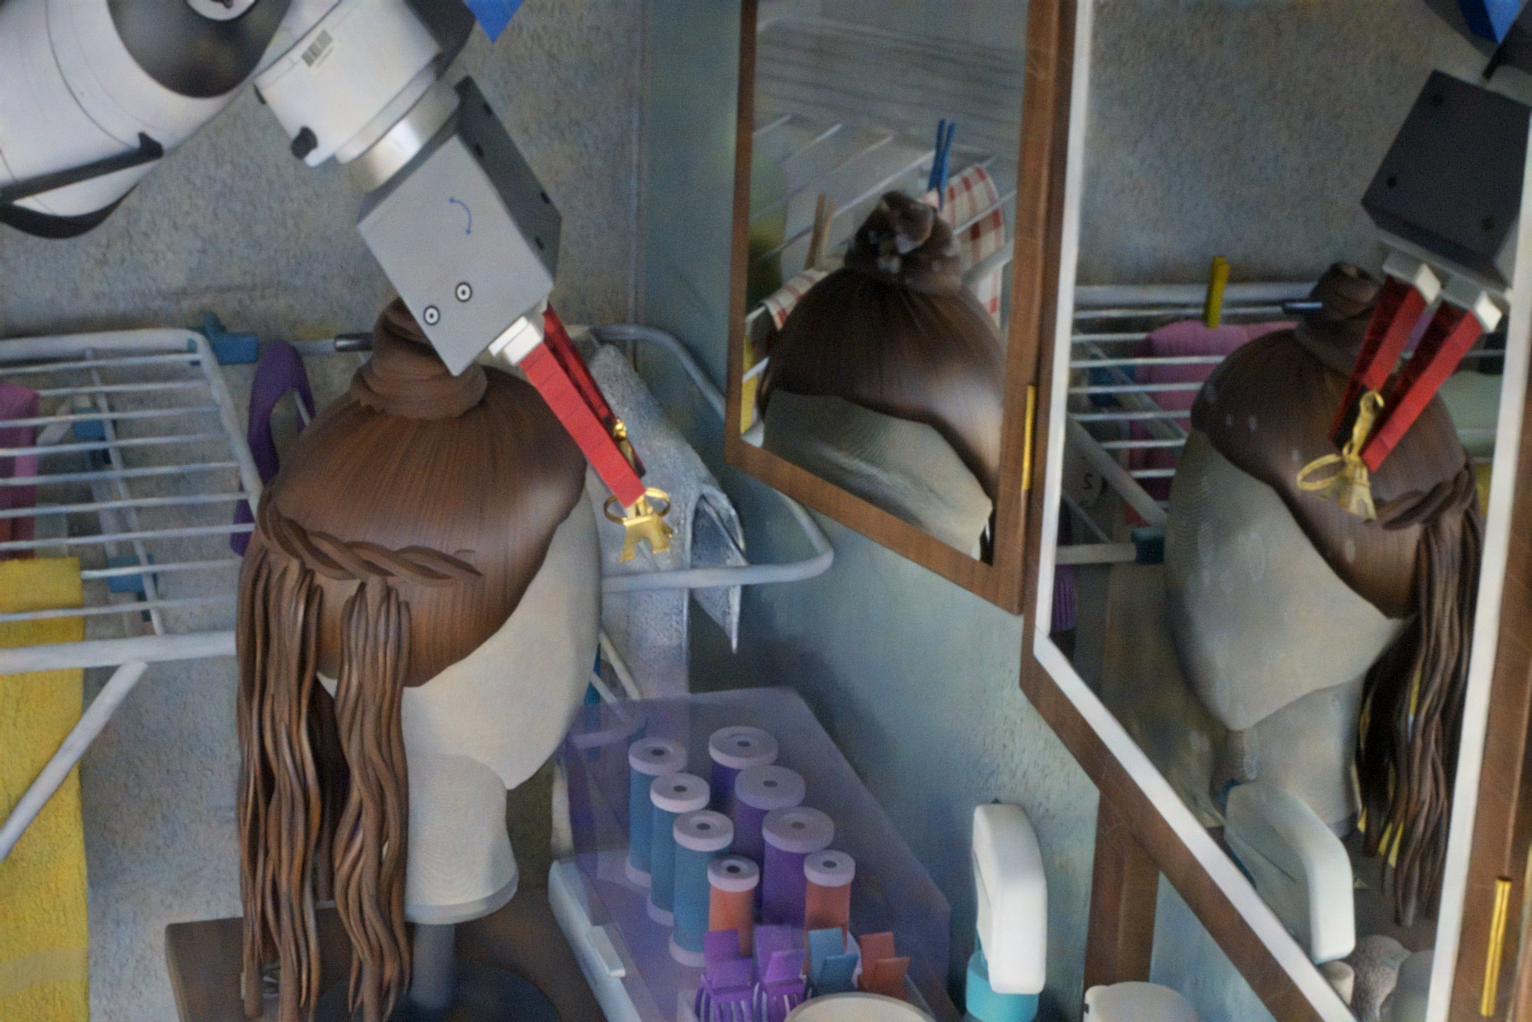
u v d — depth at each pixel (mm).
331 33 1438
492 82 2533
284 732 1684
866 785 2120
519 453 1661
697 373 2372
